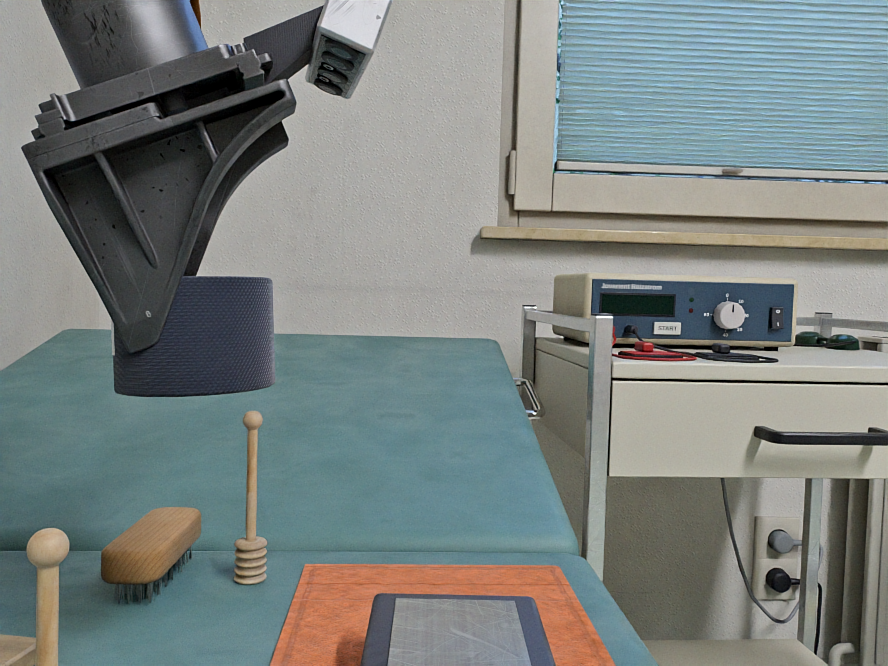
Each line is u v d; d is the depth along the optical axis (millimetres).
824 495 1407
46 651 249
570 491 1378
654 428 815
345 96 393
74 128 281
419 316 1342
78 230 298
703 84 1462
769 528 1395
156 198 306
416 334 1344
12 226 1016
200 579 495
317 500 632
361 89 1312
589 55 1450
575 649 408
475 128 1328
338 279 1330
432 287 1341
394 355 1006
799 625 1268
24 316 1053
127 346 312
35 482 643
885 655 1321
